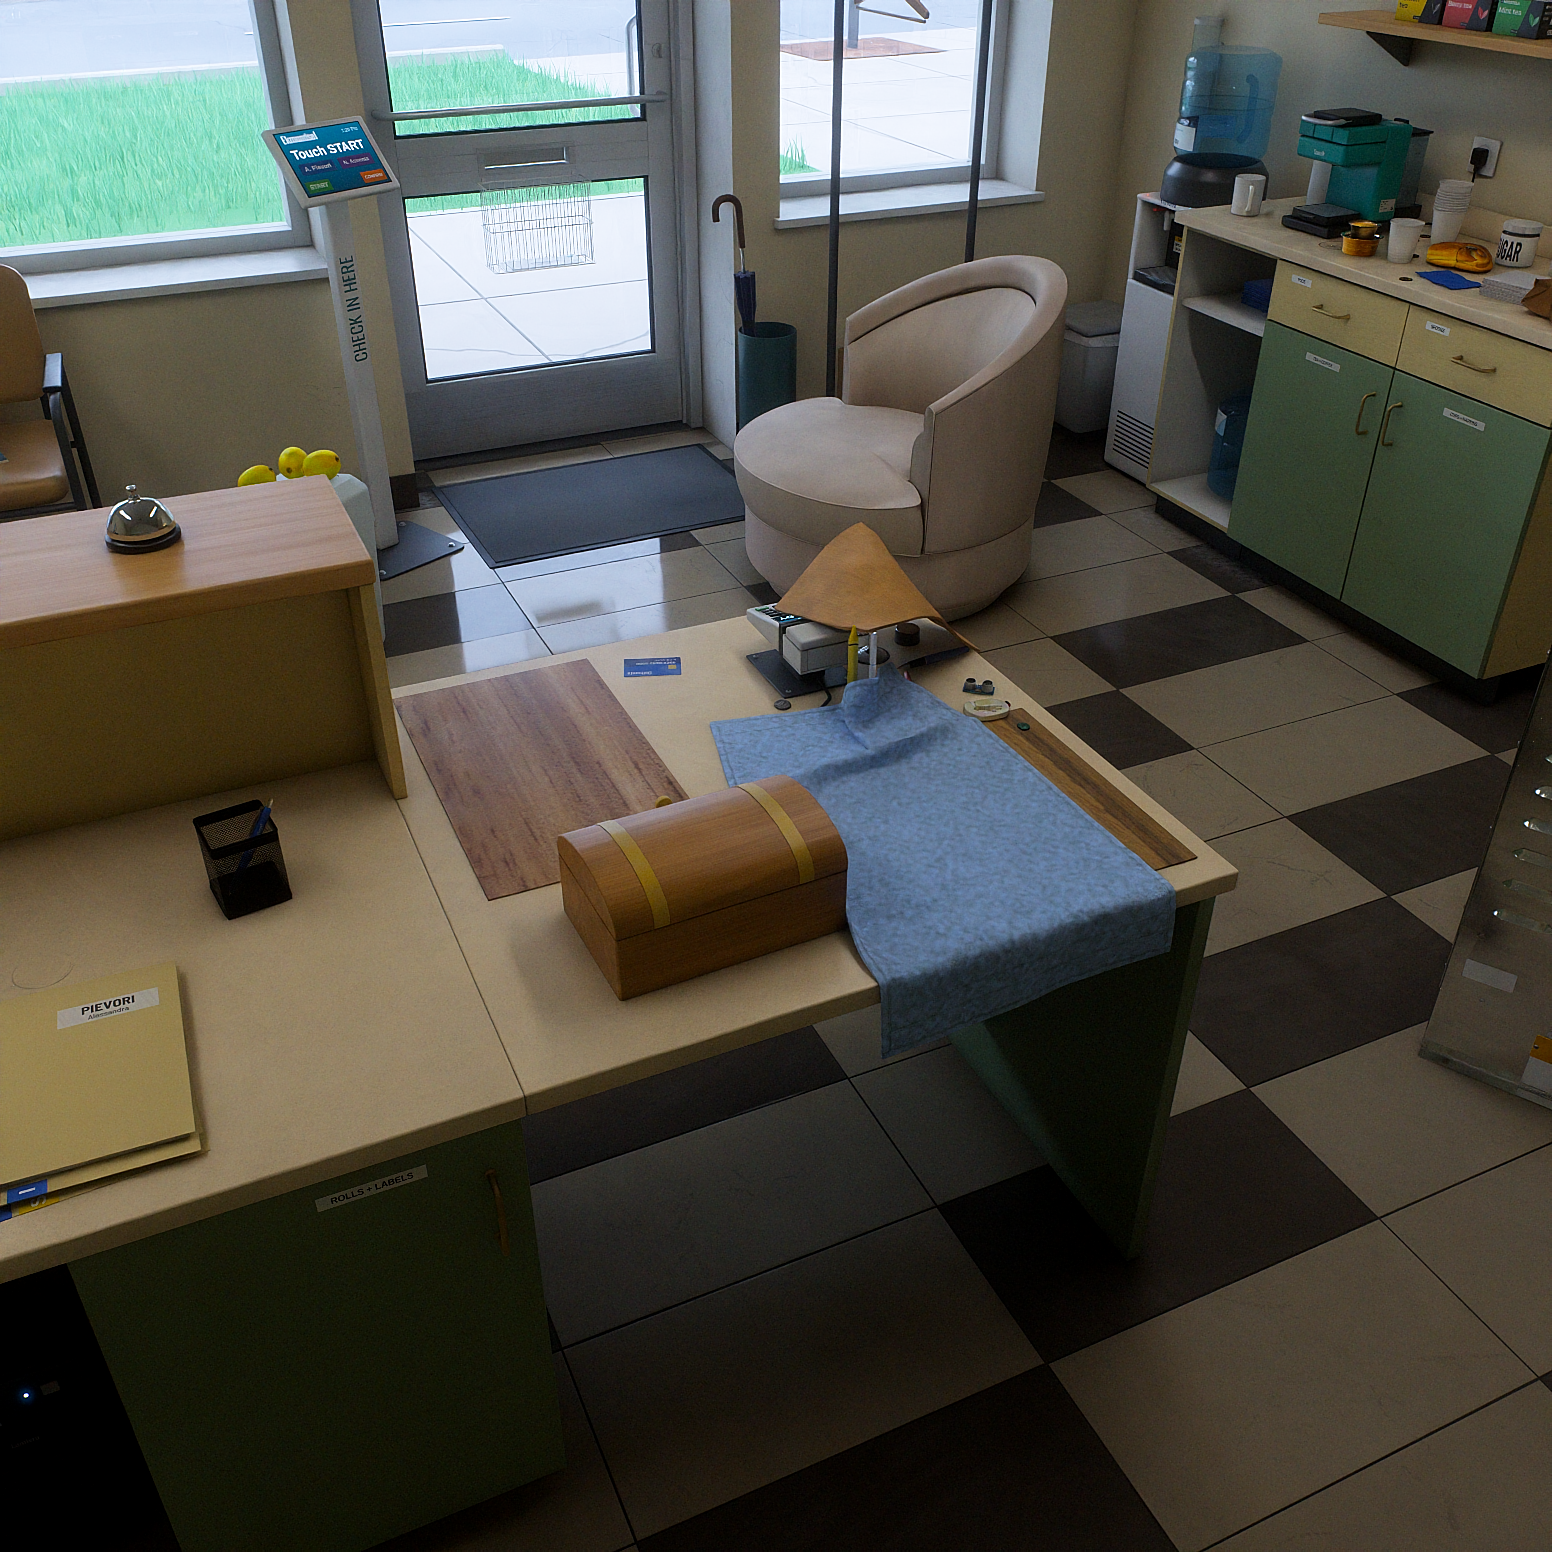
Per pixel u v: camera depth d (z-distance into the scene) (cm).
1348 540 376.7
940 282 406.5
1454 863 304.1
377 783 194.4
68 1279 174.1
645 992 159.6
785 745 201.7
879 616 205.3
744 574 418.9
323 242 384.4
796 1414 199.1
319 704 192.4
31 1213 134.7
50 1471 172.5
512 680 217.1
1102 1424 197.9
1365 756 338.5
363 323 397.7
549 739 203.3
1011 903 172.1
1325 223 377.9
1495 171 372.3
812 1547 183.8
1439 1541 184.6
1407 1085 250.9
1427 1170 235.1
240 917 170.8
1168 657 378.2
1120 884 175.3
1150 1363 205.7
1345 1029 262.4
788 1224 225.9
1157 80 476.7
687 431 515.7
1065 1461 193.5
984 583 385.5
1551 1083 247.0
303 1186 140.9
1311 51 416.9
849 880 175.8
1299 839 311.1
